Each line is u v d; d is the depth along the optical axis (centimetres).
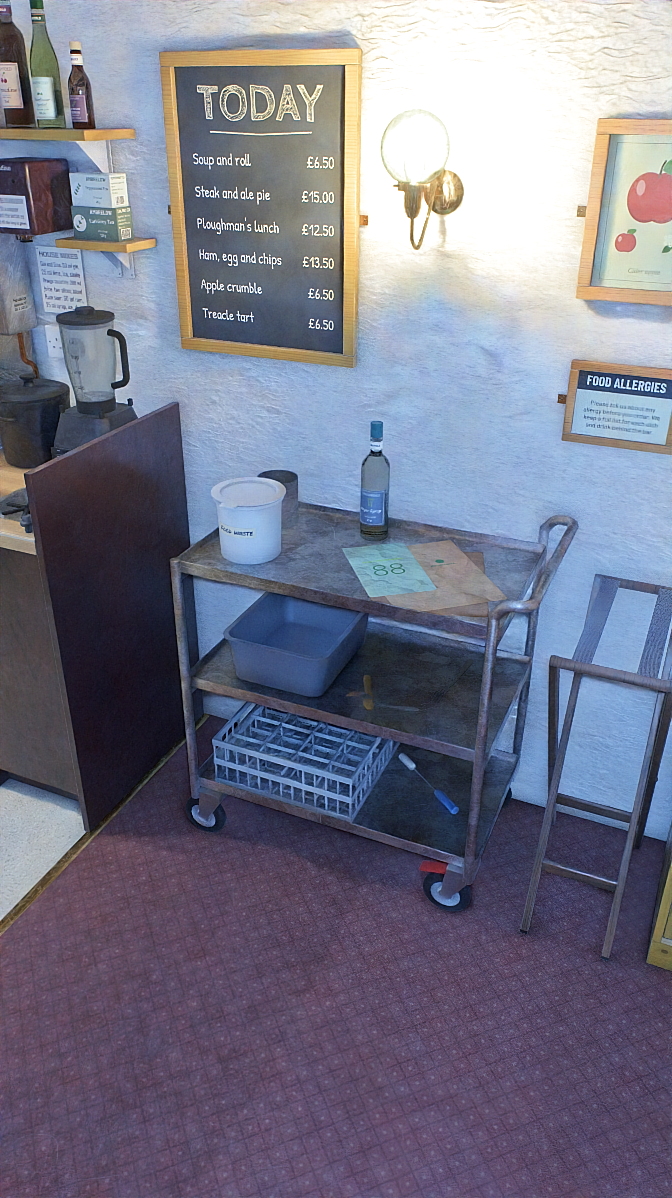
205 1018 203.4
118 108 222.8
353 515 240.7
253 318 231.8
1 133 215.9
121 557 242.3
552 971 214.9
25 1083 189.7
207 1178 173.1
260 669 226.7
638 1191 171.5
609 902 233.5
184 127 217.0
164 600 266.7
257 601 241.4
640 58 175.6
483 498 229.5
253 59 202.1
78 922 227.0
